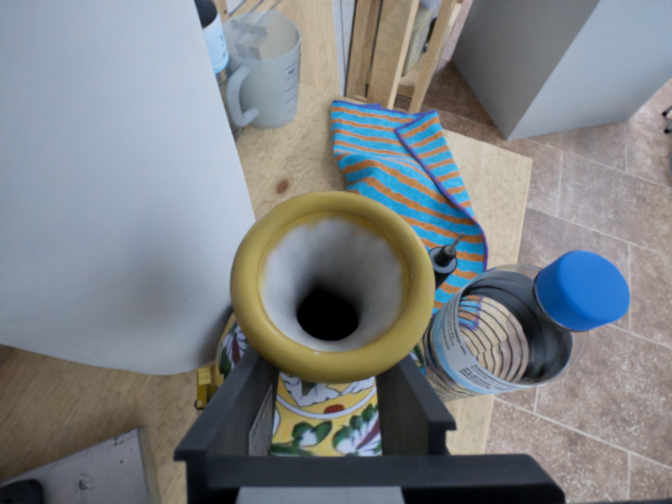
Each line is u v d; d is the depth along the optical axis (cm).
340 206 9.4
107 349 15.5
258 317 7.8
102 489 20.6
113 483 20.8
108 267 11.0
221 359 18.1
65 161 7.8
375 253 9.9
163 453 23.2
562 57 122.2
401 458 5.4
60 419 23.7
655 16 116.1
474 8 159.1
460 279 30.4
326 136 37.5
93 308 12.1
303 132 37.6
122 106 8.3
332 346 8.8
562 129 164.1
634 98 157.4
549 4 121.8
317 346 8.6
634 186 152.2
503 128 159.6
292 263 10.1
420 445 6.0
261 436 8.5
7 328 11.3
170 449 23.3
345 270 11.1
